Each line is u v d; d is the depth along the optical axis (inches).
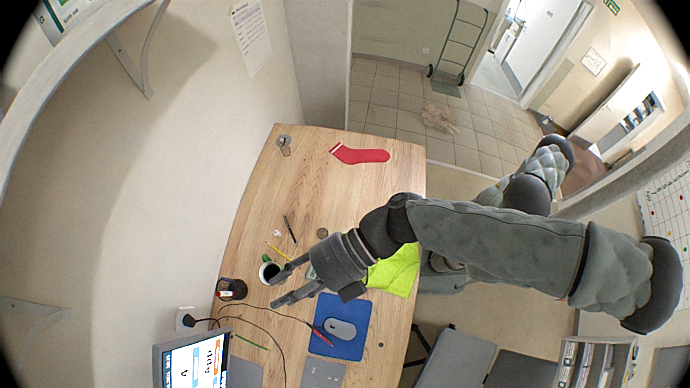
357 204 31.66
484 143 74.60
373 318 26.06
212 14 12.55
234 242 29.00
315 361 23.05
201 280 23.17
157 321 14.50
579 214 13.48
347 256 10.85
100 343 6.54
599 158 84.94
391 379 22.88
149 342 12.67
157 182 14.36
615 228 36.43
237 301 26.02
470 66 79.18
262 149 34.85
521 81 83.13
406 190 32.73
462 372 31.36
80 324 5.08
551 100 72.75
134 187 11.67
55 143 3.34
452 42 70.43
